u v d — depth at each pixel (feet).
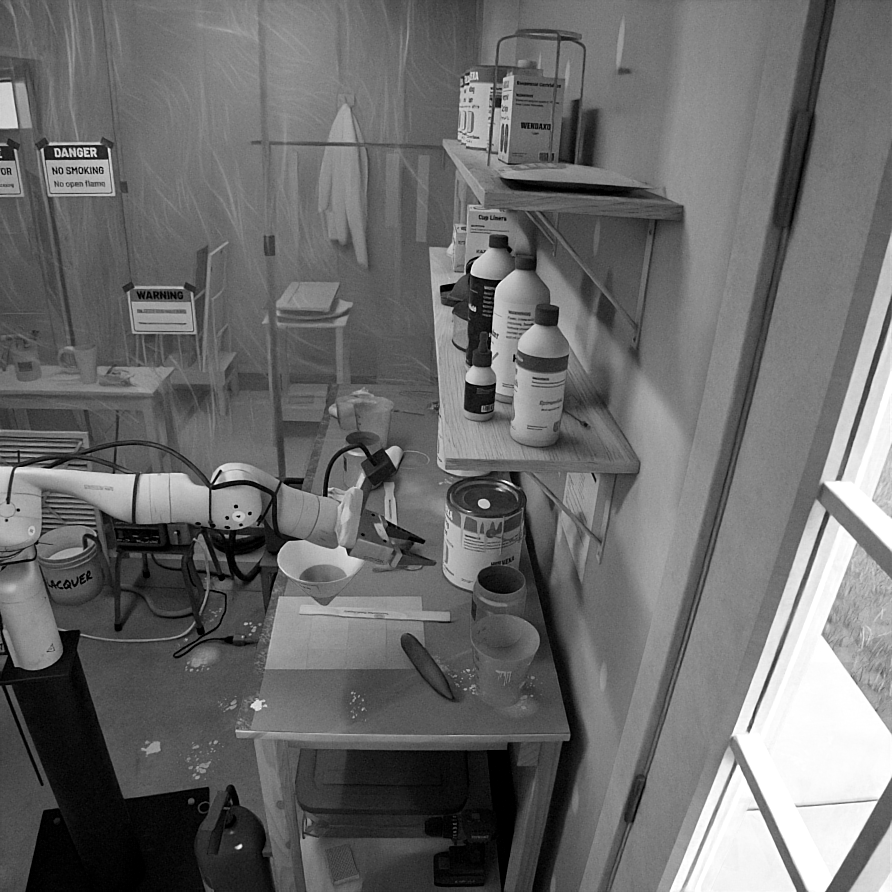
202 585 8.747
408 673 4.087
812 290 1.729
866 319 1.529
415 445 6.816
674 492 2.681
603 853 3.198
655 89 2.910
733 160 2.174
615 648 3.373
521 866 4.393
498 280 3.668
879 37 1.426
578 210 2.597
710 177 2.355
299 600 4.636
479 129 5.174
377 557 3.512
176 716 7.235
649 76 2.984
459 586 4.830
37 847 5.683
